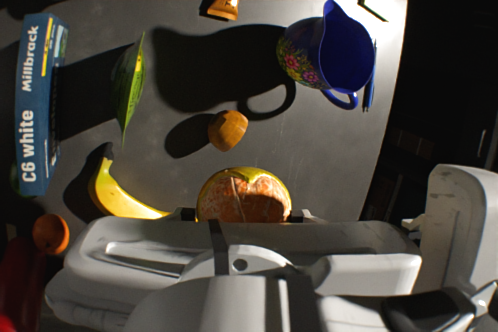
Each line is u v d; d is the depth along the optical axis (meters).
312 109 0.472
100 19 0.294
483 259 0.117
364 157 0.565
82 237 0.148
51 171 0.269
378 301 0.081
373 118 0.540
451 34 1.215
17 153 0.206
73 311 0.103
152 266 0.128
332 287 0.117
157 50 0.342
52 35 0.206
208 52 0.371
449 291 0.082
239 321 0.062
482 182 0.125
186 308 0.069
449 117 1.634
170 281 0.119
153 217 0.382
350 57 0.380
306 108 0.466
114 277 0.117
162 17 0.328
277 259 0.123
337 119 0.501
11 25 0.236
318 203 0.551
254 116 0.433
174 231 0.167
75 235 0.373
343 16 0.301
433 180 0.178
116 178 0.376
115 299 0.117
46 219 0.318
